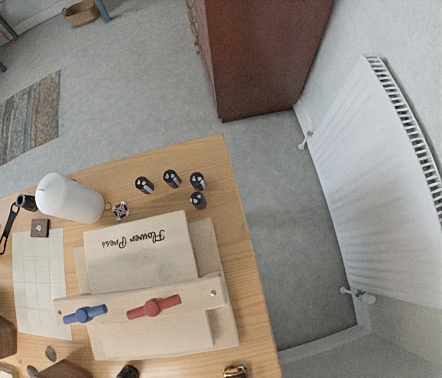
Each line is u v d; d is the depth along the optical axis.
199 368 0.361
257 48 0.816
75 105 1.451
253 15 0.664
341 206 0.894
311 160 1.242
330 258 1.103
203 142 0.472
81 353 0.373
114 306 0.303
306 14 0.679
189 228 0.409
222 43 0.764
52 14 1.813
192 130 1.330
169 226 0.393
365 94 0.580
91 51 1.590
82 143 1.363
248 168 1.251
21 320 0.392
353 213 0.815
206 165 0.458
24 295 0.407
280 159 1.253
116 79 1.479
